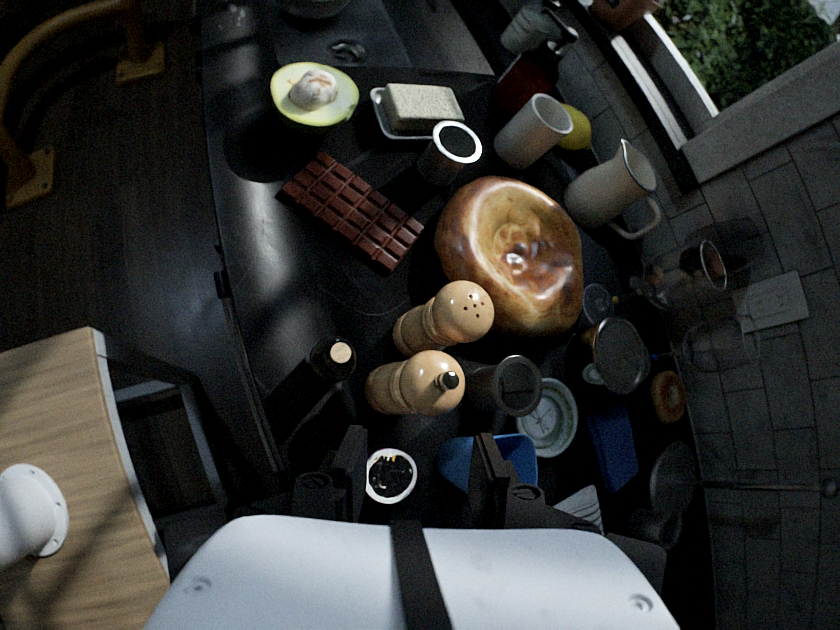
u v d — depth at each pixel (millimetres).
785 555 415
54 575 262
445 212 425
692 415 583
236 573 55
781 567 419
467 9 608
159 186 1118
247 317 342
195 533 81
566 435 442
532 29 548
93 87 1028
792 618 378
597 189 495
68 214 946
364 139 438
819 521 363
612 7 471
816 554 359
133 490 366
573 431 441
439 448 392
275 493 1087
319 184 393
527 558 69
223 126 367
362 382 375
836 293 329
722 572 538
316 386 356
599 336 420
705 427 561
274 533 71
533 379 383
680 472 531
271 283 359
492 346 446
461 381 278
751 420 479
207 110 361
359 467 132
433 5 683
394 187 439
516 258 472
